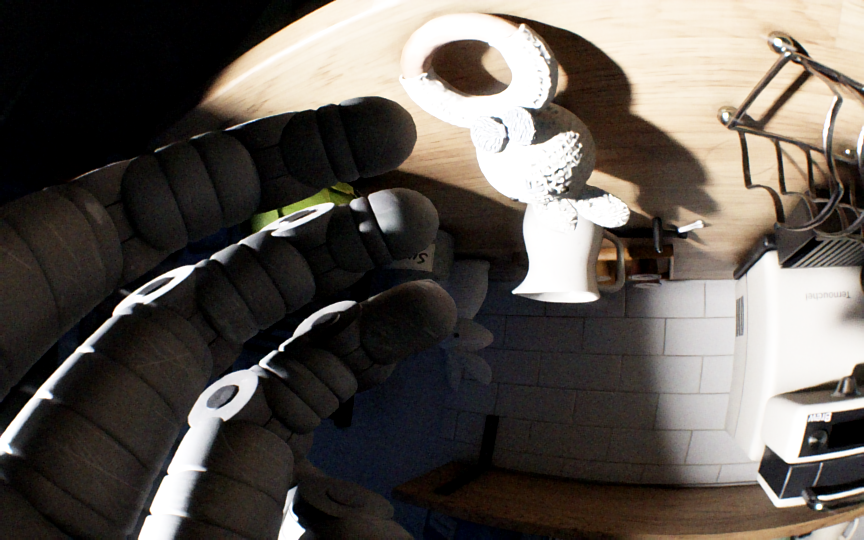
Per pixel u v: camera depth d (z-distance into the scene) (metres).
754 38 0.089
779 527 0.196
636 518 0.357
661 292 0.579
